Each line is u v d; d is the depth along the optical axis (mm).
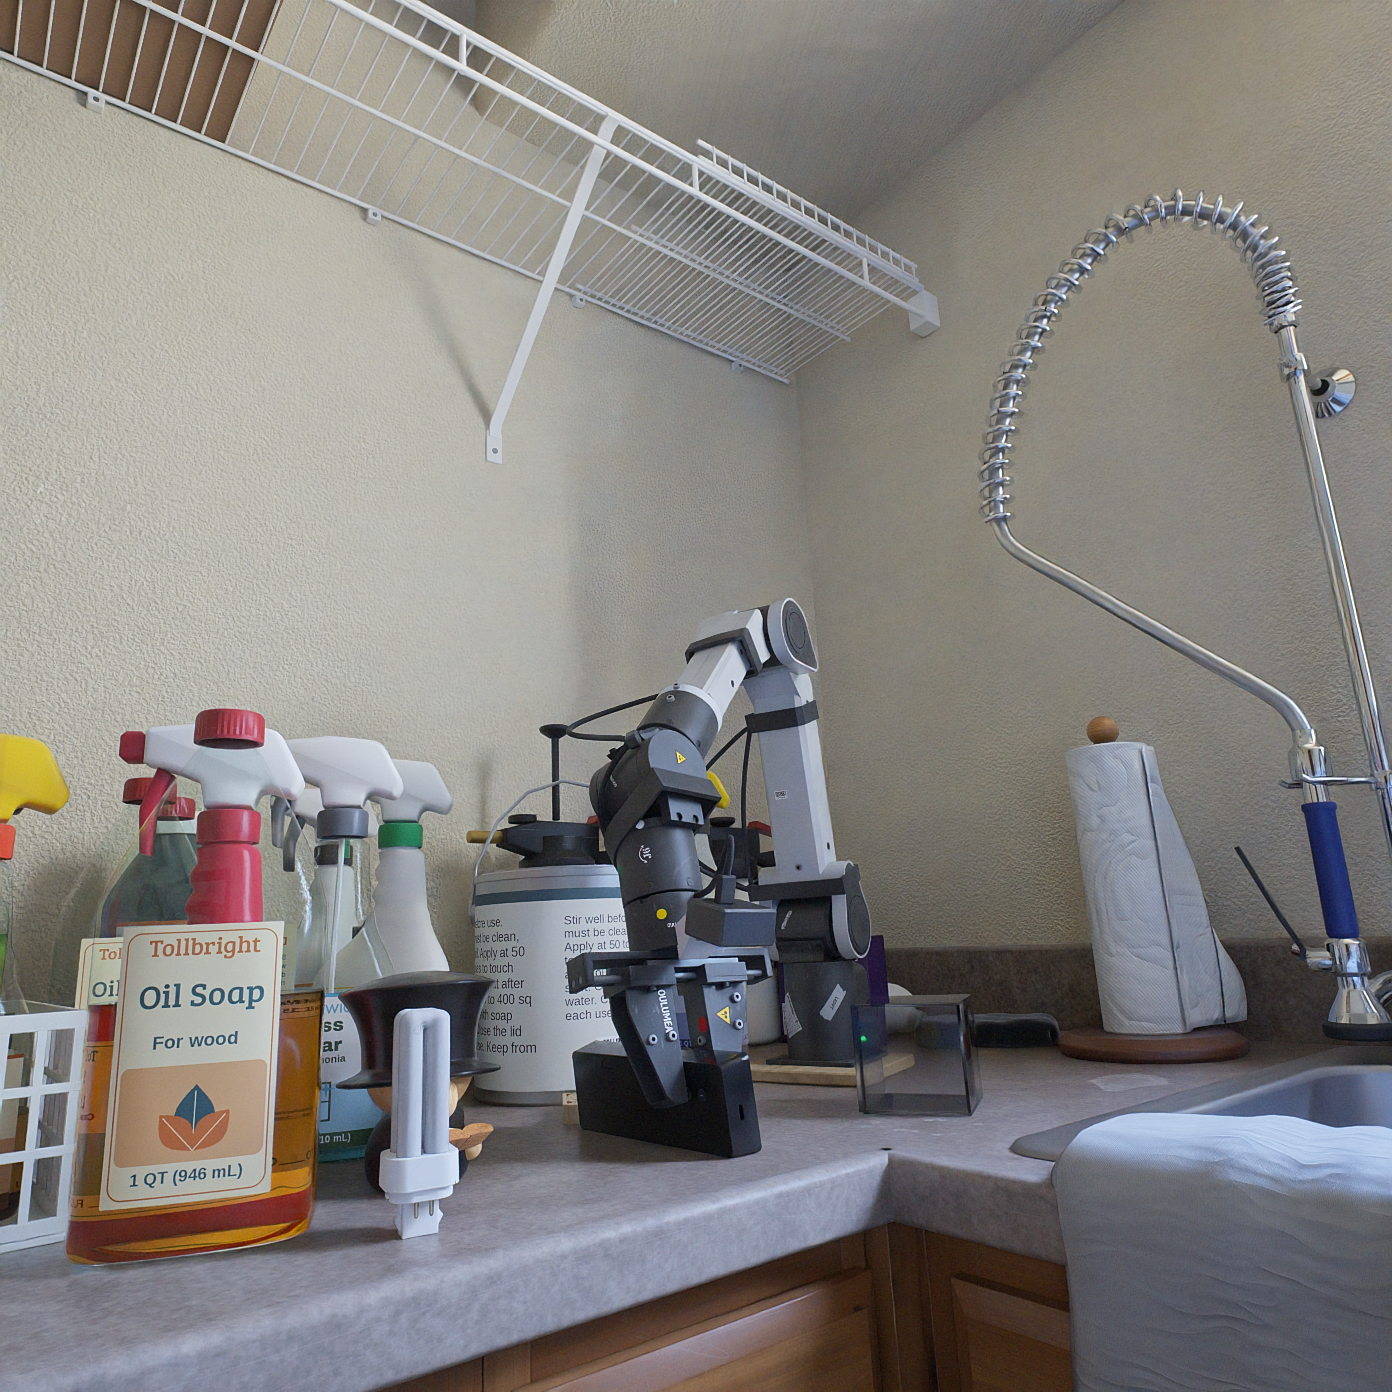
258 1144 456
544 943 829
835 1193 545
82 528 956
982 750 1305
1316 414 1014
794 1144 614
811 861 919
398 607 1144
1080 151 1284
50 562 933
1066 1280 506
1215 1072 805
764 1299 529
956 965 1275
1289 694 1011
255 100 1173
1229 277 1108
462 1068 552
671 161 1480
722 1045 636
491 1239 449
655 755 685
